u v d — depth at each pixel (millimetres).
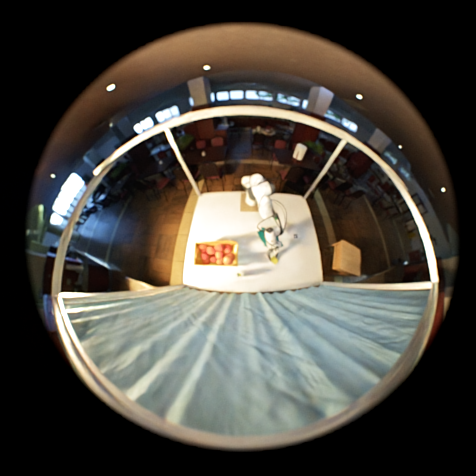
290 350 159
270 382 74
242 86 1862
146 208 2348
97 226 2263
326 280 1629
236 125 4436
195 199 2352
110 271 1580
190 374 81
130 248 1897
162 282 1649
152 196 2517
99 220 2390
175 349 141
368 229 2039
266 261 993
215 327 295
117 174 2015
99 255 1767
